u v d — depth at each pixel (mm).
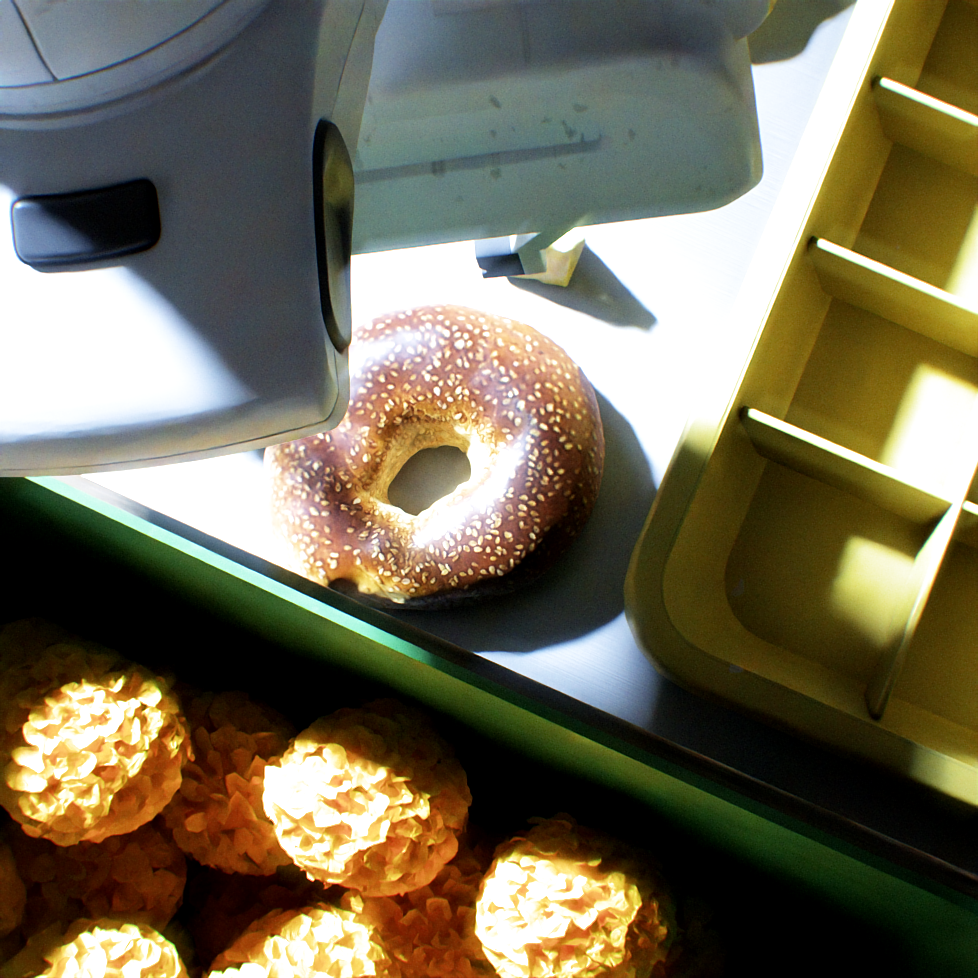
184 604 439
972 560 629
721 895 501
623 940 392
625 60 341
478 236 408
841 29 669
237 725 426
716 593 625
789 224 607
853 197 644
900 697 620
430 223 399
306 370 282
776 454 624
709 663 580
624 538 634
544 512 608
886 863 359
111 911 429
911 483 595
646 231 655
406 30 346
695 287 650
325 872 405
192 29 271
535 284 651
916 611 587
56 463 291
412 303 650
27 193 284
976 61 664
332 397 287
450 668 367
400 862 400
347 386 298
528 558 610
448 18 346
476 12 345
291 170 280
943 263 649
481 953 429
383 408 615
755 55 667
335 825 399
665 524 588
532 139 372
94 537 406
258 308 281
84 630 523
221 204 281
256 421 285
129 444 287
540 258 447
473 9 345
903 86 622
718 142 372
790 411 639
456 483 638
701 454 593
